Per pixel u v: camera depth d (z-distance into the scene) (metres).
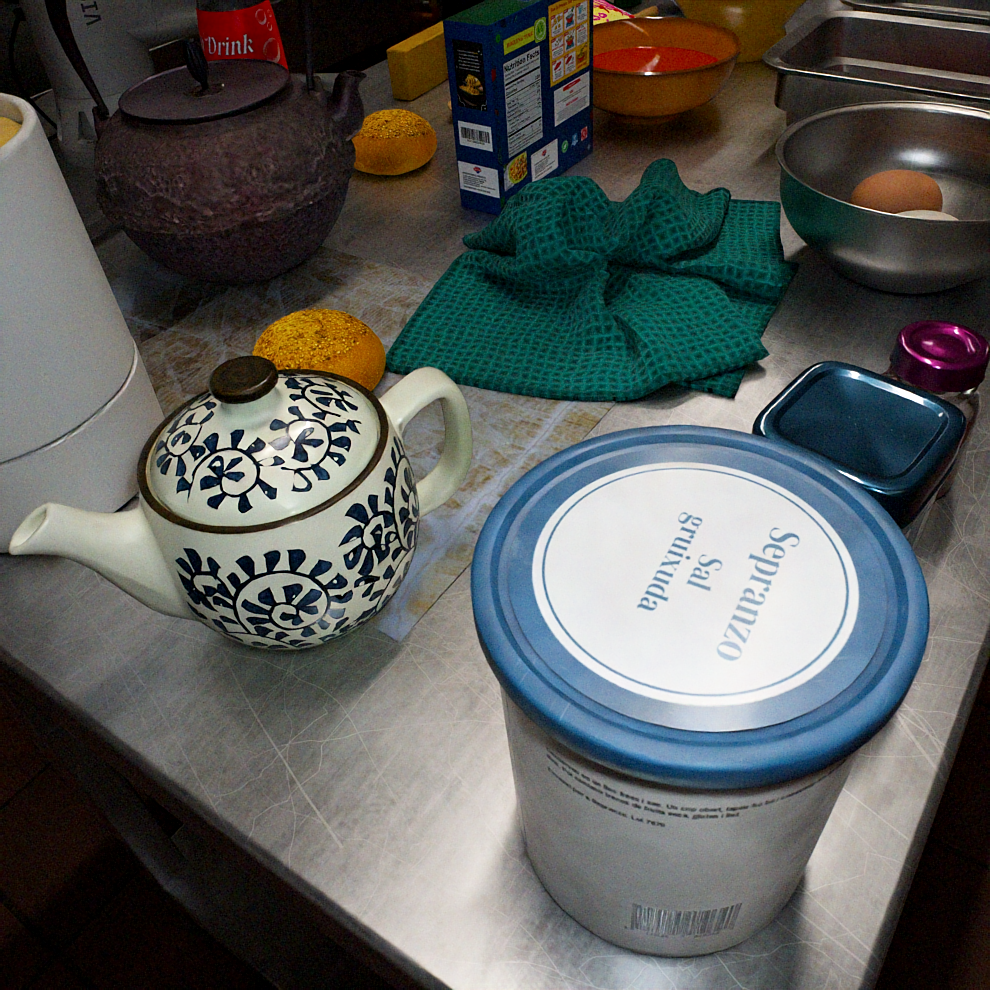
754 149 0.693
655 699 0.190
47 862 1.217
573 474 0.244
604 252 0.517
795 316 0.518
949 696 0.327
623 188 0.657
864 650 0.196
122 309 0.575
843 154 0.584
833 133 0.574
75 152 0.993
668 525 0.228
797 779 0.193
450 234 0.622
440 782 0.316
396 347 0.515
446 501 0.422
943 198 0.574
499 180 0.617
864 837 0.291
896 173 0.546
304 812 0.311
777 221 0.598
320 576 0.315
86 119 0.977
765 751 0.178
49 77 0.964
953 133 0.564
